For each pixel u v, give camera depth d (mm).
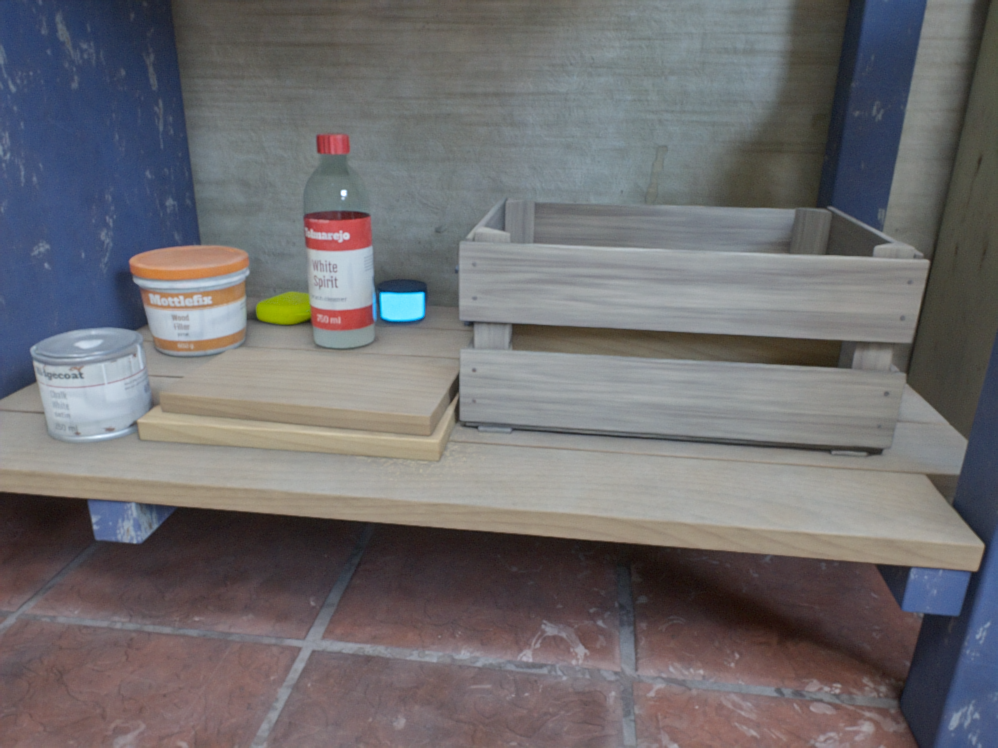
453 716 625
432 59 980
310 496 569
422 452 615
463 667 679
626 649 707
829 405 620
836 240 763
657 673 677
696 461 623
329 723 617
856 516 546
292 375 690
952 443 662
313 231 828
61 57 776
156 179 957
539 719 624
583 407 648
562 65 962
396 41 978
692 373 625
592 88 967
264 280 1116
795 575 815
